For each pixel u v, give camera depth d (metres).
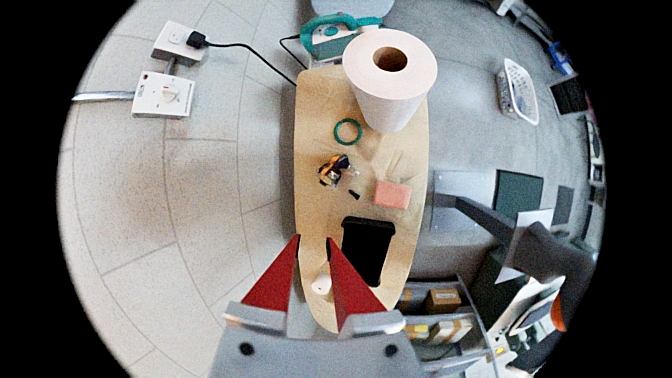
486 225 0.618
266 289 0.077
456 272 1.153
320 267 0.504
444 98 0.952
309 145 0.438
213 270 0.292
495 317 0.526
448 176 1.062
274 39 0.379
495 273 0.786
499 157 0.866
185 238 0.230
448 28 0.696
